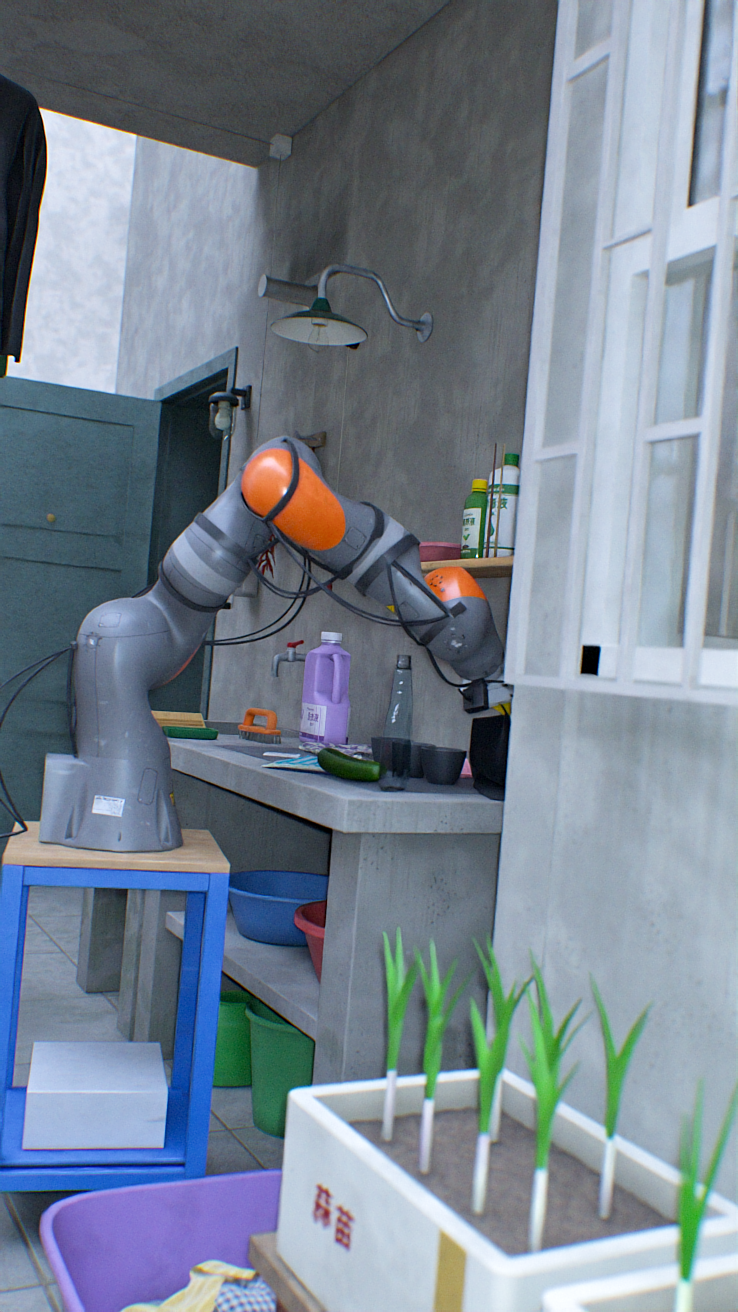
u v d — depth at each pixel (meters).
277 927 2.712
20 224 2.844
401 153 3.329
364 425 3.406
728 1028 1.290
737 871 1.296
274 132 4.016
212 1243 1.876
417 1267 1.142
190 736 2.973
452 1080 1.505
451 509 2.947
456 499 2.930
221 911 2.065
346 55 3.463
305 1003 2.298
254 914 2.723
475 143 2.977
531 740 1.648
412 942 2.107
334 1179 1.298
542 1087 1.157
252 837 3.085
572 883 1.545
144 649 2.124
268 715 3.024
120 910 3.543
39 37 3.505
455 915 2.146
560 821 1.577
